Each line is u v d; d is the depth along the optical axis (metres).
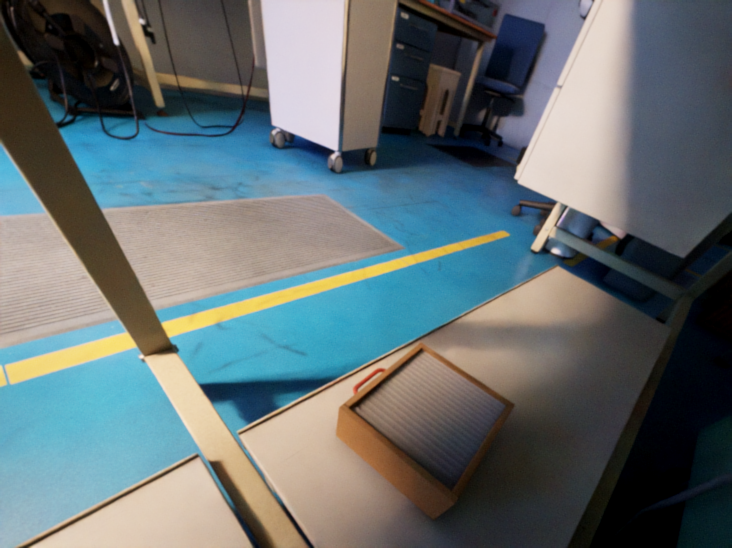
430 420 0.317
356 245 0.972
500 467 0.362
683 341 1.015
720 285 1.374
